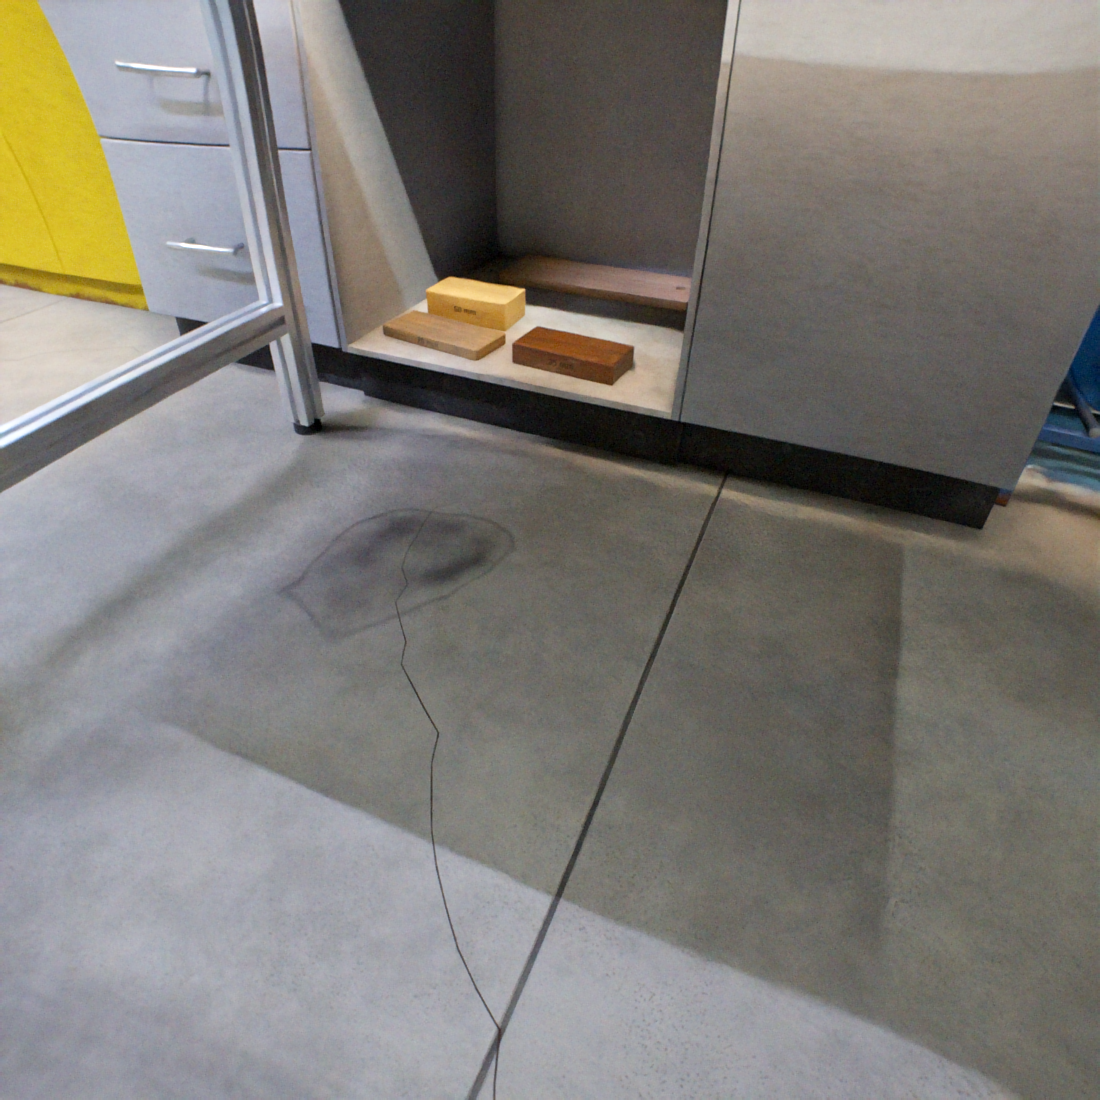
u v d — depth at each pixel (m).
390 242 1.229
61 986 0.511
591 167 1.433
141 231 1.215
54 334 1.508
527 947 0.546
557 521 0.996
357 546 0.939
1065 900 0.579
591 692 0.750
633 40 1.271
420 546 0.943
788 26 0.715
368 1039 0.489
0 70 1.359
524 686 0.755
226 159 1.066
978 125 0.701
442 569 0.906
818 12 0.699
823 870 0.601
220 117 1.028
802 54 0.724
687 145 1.342
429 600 0.859
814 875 0.597
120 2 0.988
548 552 0.939
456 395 1.210
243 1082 0.466
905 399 0.889
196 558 0.911
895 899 0.579
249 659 0.776
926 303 0.817
